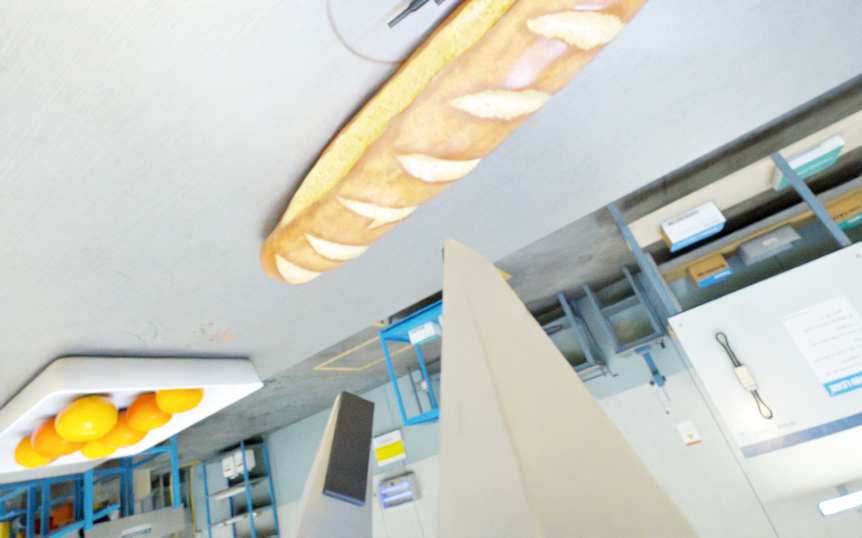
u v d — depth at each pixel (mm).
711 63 316
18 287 310
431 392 3431
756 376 2008
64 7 165
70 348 417
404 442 5575
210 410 643
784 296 2017
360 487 108
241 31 195
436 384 5527
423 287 552
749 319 2069
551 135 339
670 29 273
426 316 3060
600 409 59
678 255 4422
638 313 4500
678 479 4012
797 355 1946
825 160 2321
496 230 465
